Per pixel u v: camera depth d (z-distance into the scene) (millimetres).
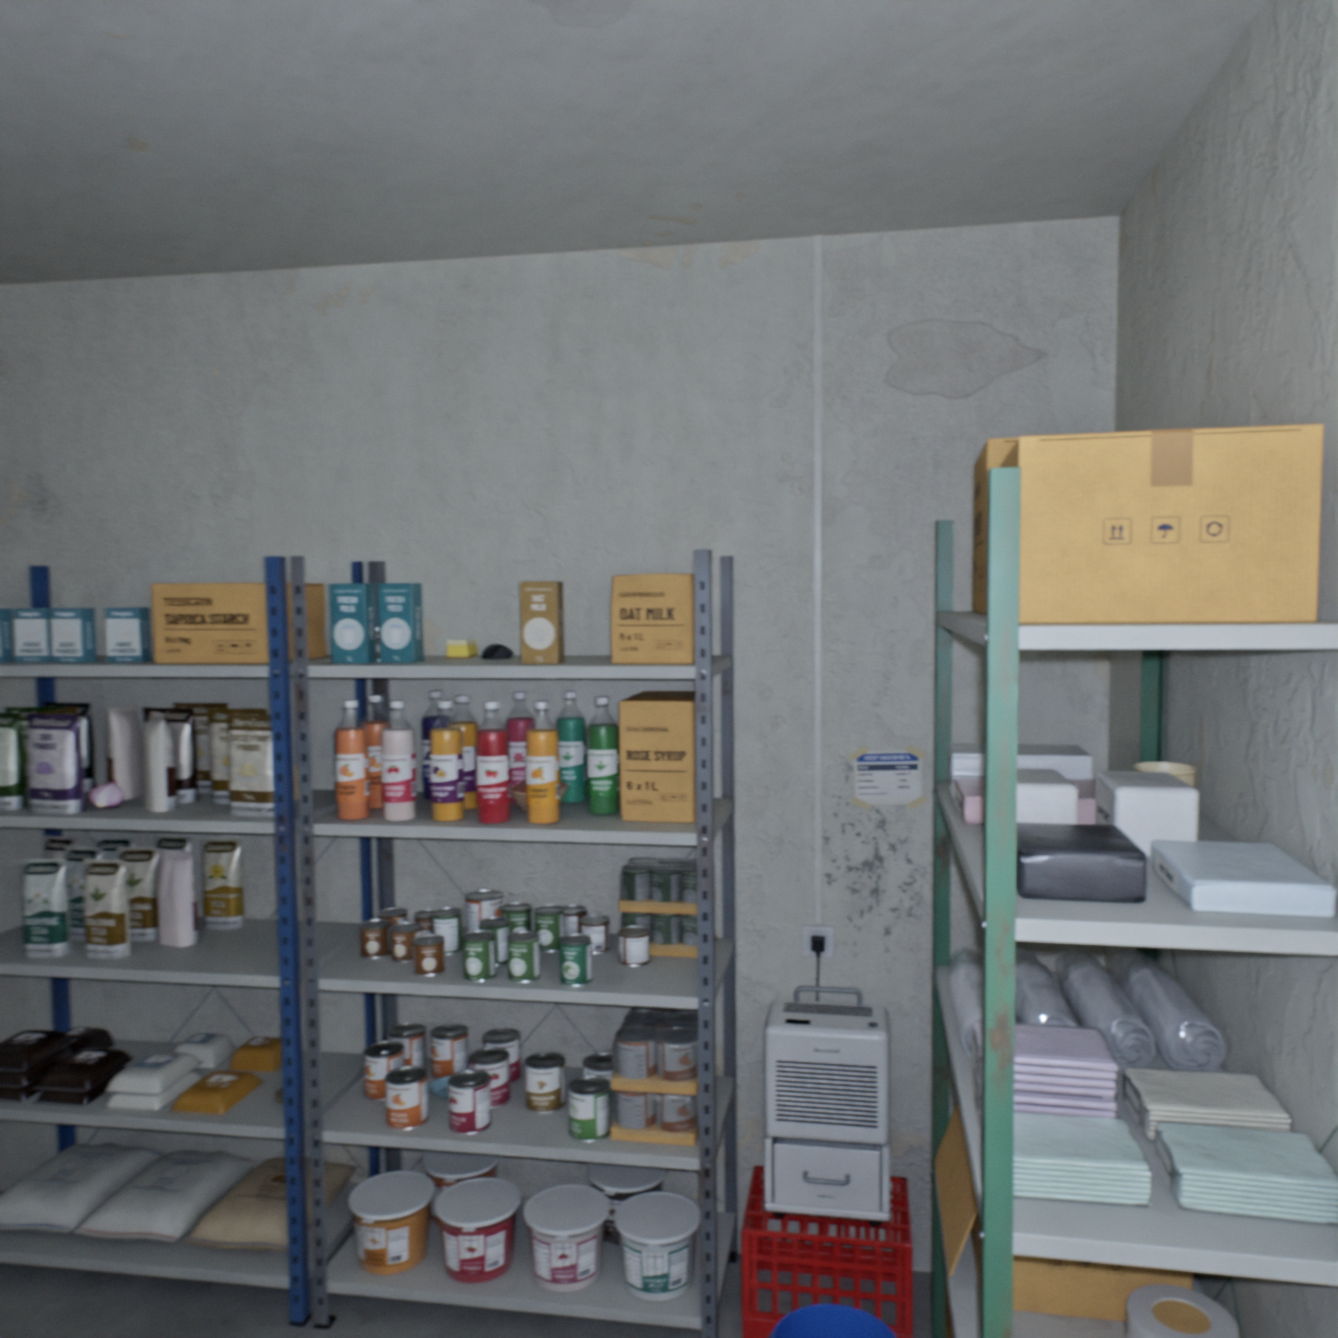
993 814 1345
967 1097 1748
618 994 2542
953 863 2839
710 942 2493
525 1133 2667
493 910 2921
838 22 1744
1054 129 2158
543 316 2912
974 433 2752
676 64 1875
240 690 3136
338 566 3059
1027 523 1410
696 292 2841
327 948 2892
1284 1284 1615
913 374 2766
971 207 2587
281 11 1700
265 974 2700
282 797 2643
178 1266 2792
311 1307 2811
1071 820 1658
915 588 2804
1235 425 1821
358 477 3030
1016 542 1317
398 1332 2711
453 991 2609
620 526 2919
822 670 2858
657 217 2628
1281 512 1346
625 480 2908
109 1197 3025
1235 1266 1340
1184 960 2102
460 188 2433
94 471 3160
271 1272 2760
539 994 2574
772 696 2885
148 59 1850
